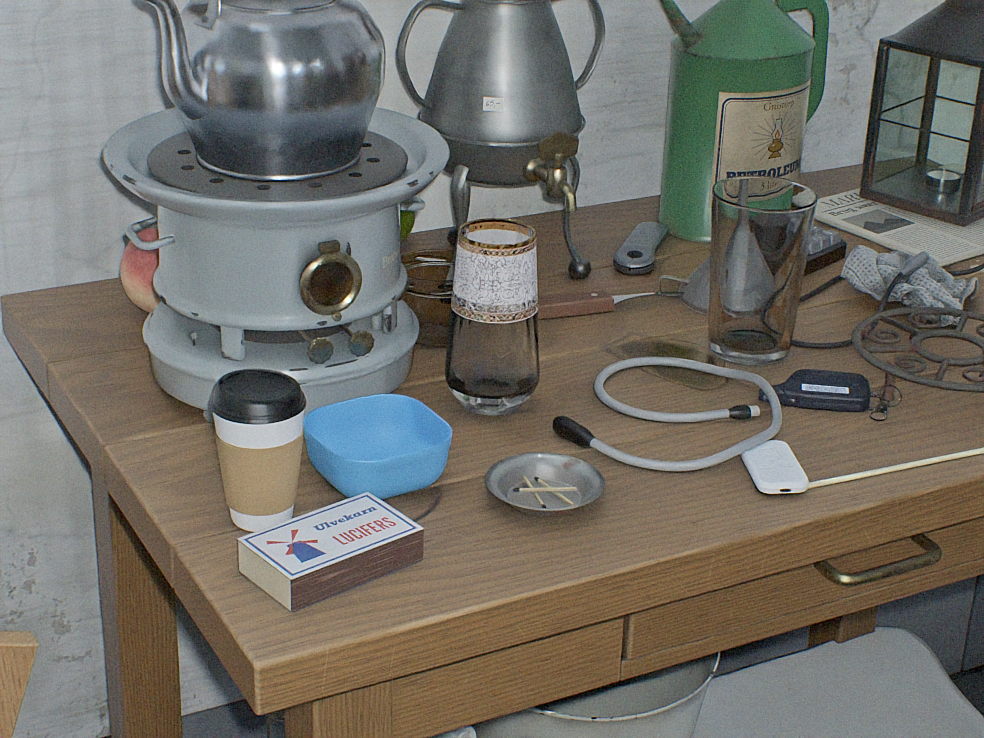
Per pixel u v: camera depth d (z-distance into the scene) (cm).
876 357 155.4
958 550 147.6
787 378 147.5
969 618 254.8
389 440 135.4
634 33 186.0
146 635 171.0
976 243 180.8
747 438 140.1
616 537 125.2
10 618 178.0
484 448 137.1
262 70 127.0
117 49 159.9
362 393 138.3
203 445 135.9
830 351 156.2
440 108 159.0
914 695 210.5
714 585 126.3
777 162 178.0
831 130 204.4
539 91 157.1
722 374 149.7
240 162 132.1
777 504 130.4
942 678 217.1
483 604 116.7
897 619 246.0
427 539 124.1
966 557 148.4
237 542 118.4
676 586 124.5
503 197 186.3
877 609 222.4
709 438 139.9
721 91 173.1
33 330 154.5
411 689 125.0
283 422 119.8
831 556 131.1
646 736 167.1
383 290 138.5
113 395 143.3
